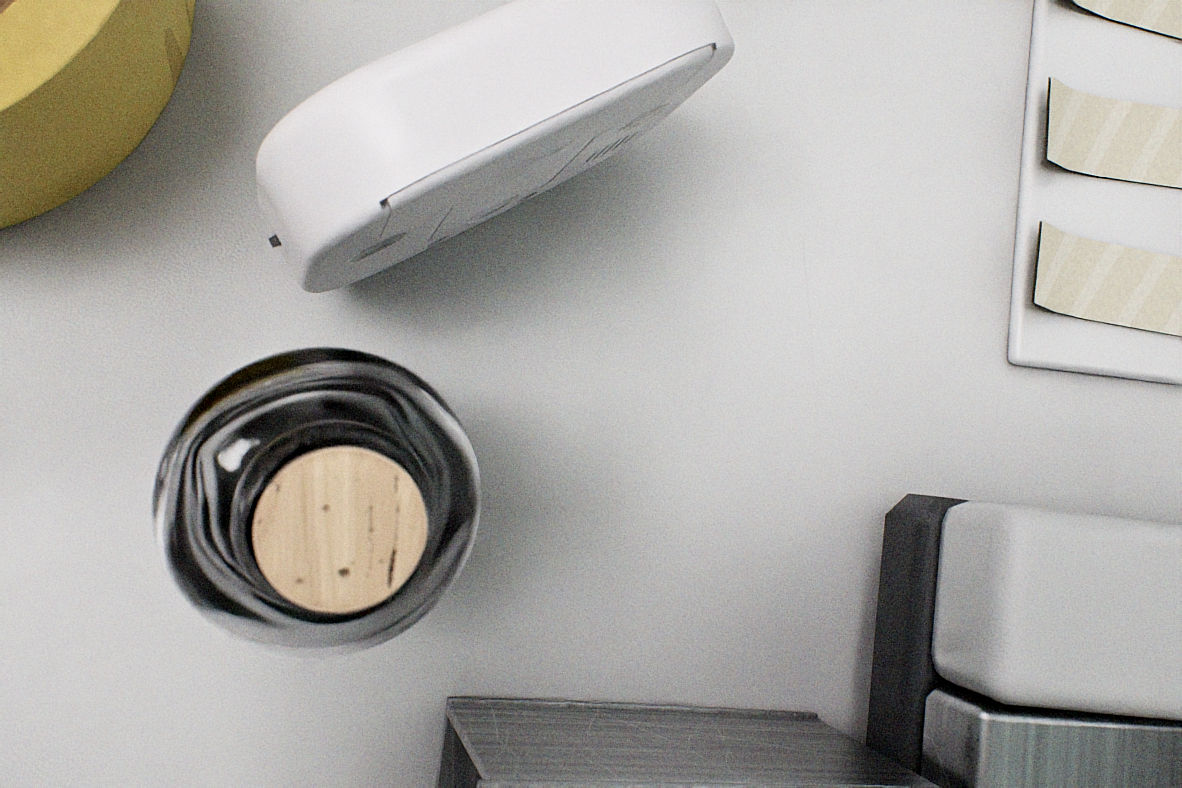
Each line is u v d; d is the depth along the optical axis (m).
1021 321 0.233
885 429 0.225
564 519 0.202
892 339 0.226
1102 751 0.181
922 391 0.229
